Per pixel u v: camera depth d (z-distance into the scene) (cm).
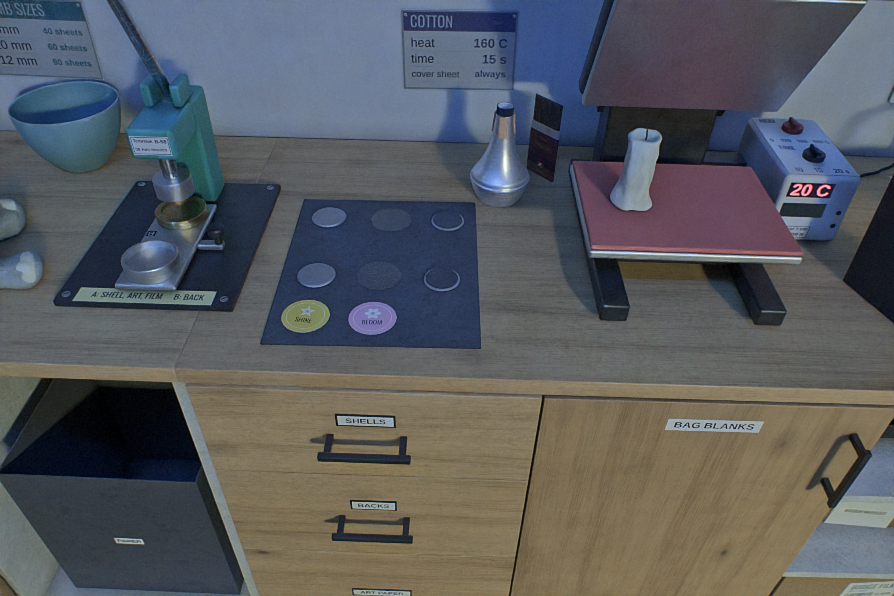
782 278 105.6
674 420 92.3
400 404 91.6
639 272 106.0
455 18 120.6
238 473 103.2
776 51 89.9
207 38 124.0
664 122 112.8
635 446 96.3
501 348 92.8
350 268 104.9
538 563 118.5
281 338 93.1
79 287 98.9
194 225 108.1
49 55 126.7
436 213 116.7
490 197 116.5
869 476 111.4
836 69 124.6
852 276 103.3
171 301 96.9
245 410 93.3
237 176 125.3
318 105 132.1
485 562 118.8
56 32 123.8
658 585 122.8
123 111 133.9
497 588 124.9
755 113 130.8
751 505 105.3
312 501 107.6
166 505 123.8
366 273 104.1
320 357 90.9
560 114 117.2
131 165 127.6
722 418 91.8
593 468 99.9
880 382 89.3
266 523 112.3
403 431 95.4
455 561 118.8
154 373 89.6
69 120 129.4
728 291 102.9
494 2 118.7
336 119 134.0
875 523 131.2
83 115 130.0
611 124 113.3
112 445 160.8
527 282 103.6
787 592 139.7
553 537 112.8
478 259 107.7
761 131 114.8
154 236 106.2
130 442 167.4
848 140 133.9
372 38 123.4
